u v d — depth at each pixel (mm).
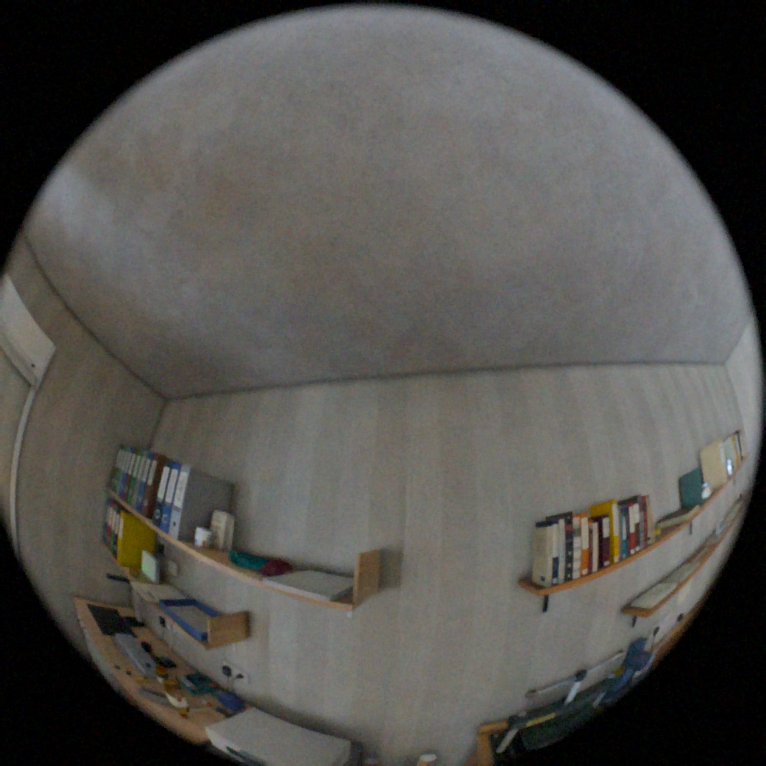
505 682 339
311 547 831
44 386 453
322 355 1051
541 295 663
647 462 584
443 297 745
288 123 289
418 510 825
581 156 226
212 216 486
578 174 278
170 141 217
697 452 410
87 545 555
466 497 805
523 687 286
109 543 689
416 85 200
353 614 659
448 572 680
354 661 539
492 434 898
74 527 503
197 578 805
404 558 744
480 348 934
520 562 623
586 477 688
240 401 1325
